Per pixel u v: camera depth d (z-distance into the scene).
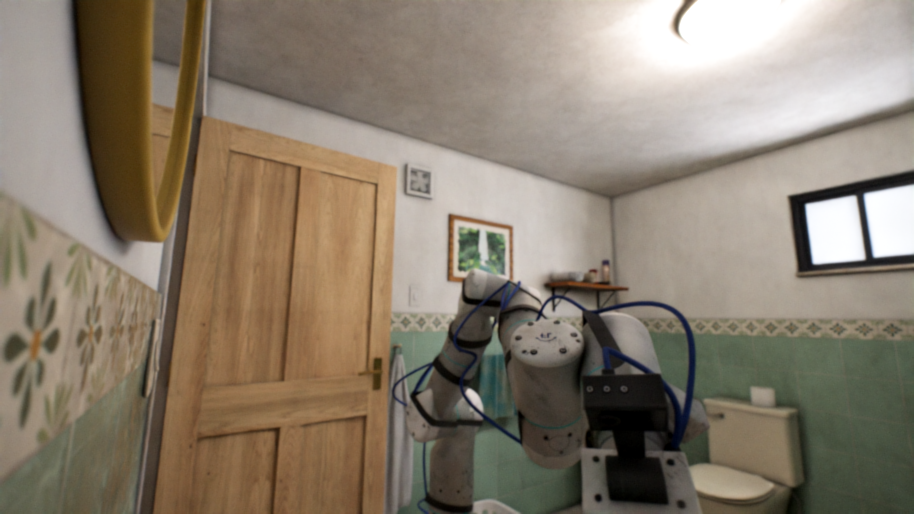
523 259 2.728
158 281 0.706
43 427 0.180
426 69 1.698
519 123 2.148
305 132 1.985
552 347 0.510
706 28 1.353
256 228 1.639
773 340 2.342
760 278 2.433
